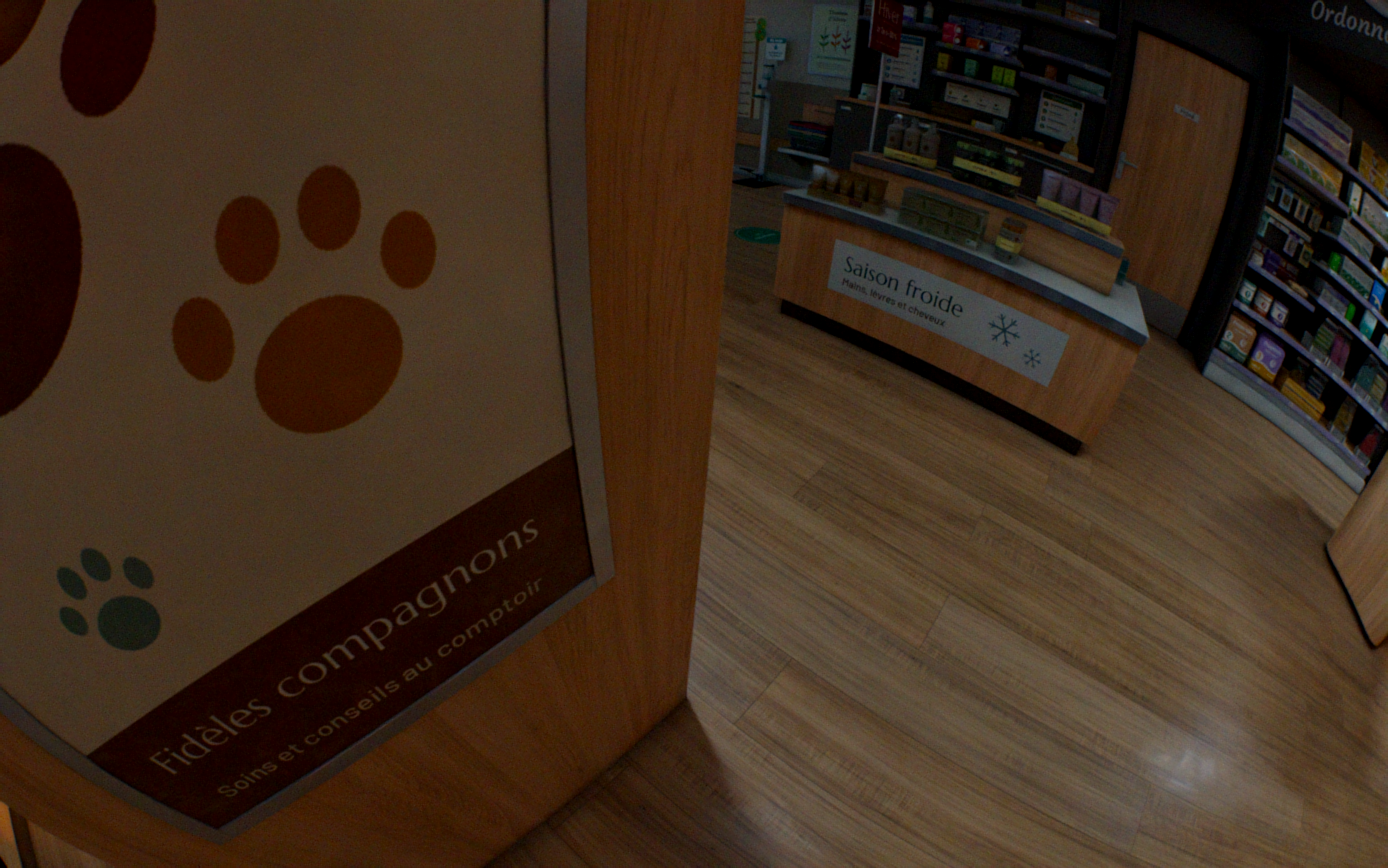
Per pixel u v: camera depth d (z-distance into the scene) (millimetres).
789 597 1047
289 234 142
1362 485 1176
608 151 245
